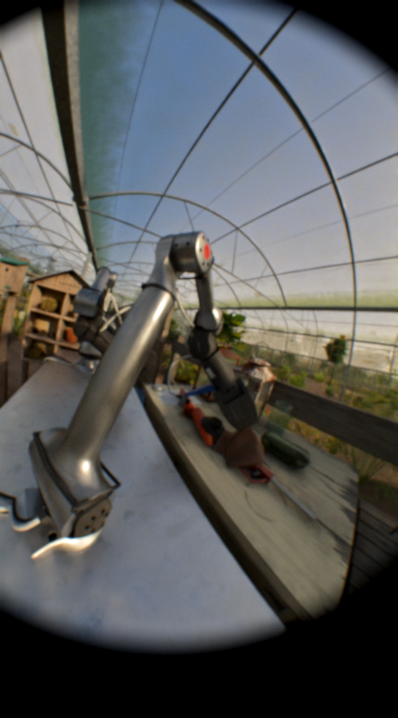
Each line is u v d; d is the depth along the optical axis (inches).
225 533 4.03
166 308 6.50
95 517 2.33
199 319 14.47
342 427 8.88
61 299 39.96
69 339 38.01
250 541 2.71
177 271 8.54
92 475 3.44
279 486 5.69
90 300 12.23
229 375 12.68
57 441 4.08
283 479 6.56
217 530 4.50
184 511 5.06
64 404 12.67
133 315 5.95
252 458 8.35
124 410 15.68
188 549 2.82
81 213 70.09
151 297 6.24
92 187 55.82
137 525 3.87
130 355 5.33
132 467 8.02
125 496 5.53
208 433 11.88
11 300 31.92
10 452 4.96
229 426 15.05
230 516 4.33
